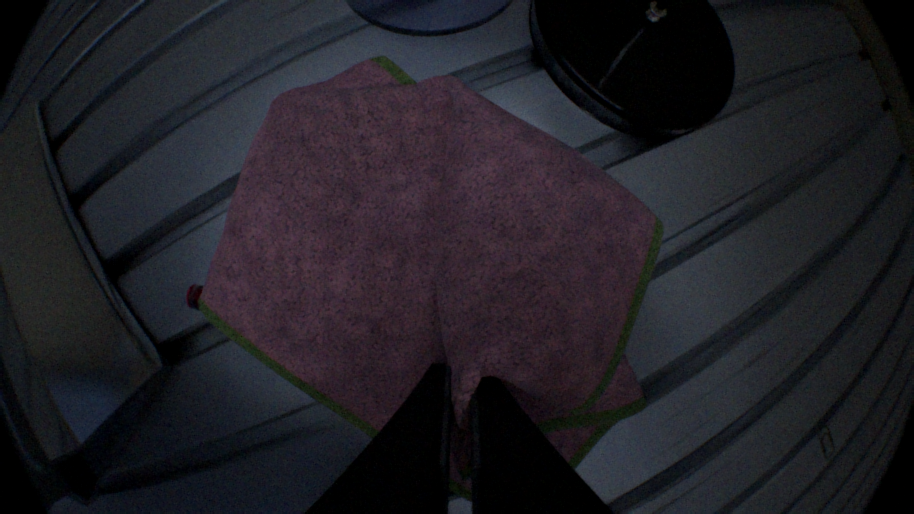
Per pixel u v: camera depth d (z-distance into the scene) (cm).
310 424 14.2
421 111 12.4
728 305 13.6
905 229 15.3
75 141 13.0
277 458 12.9
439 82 12.1
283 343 12.0
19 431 5.4
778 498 13.5
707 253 13.7
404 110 12.1
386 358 12.1
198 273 13.0
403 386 12.3
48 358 9.1
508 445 7.0
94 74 13.1
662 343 13.5
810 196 14.0
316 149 11.6
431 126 12.6
